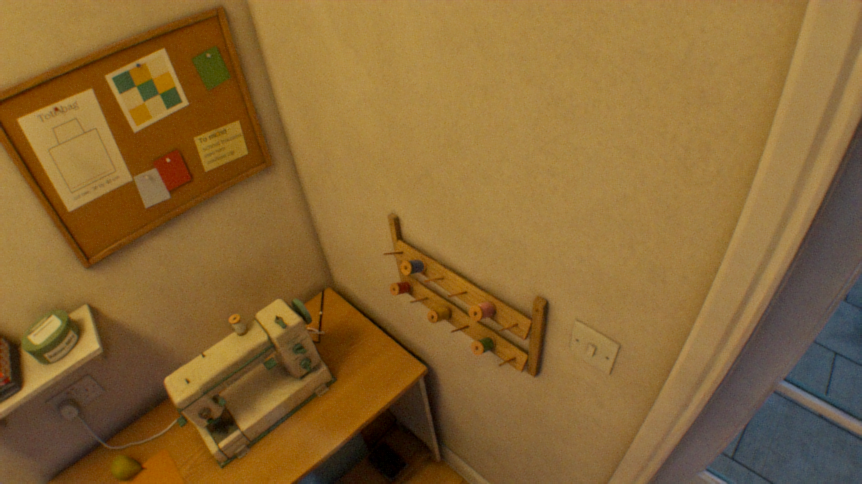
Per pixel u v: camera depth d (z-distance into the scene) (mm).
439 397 1425
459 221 820
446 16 581
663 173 468
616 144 496
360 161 981
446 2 567
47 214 841
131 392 1164
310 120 1063
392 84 751
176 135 995
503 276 806
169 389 951
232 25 987
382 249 1138
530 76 536
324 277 1567
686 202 463
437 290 1030
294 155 1259
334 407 1181
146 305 1112
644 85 432
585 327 699
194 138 1031
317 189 1260
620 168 509
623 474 805
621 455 815
